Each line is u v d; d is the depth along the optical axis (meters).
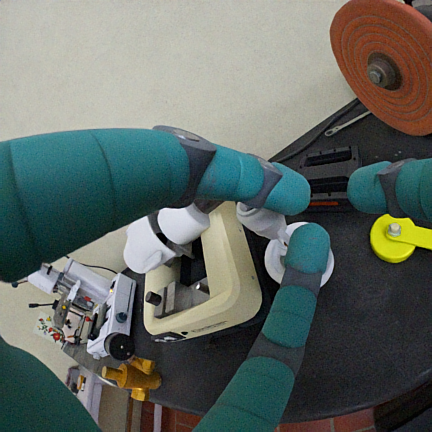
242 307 0.136
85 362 0.420
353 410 0.051
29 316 0.762
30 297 0.850
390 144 0.150
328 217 0.185
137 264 0.215
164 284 0.232
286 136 0.326
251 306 0.139
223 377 0.149
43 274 0.290
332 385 0.079
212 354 0.181
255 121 0.309
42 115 0.254
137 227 0.192
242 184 0.051
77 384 0.610
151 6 0.149
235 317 0.140
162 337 0.164
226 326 0.150
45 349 0.715
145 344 0.277
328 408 0.066
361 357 0.079
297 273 0.064
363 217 0.148
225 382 0.143
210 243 0.183
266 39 0.199
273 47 0.208
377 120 0.182
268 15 0.164
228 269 0.150
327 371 0.091
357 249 0.138
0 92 0.168
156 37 0.196
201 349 0.196
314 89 0.253
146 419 0.790
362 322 0.097
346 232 0.157
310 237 0.067
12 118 0.231
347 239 0.152
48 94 0.226
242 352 0.159
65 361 0.780
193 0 0.148
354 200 0.057
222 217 0.202
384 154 0.154
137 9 0.149
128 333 0.317
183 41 0.206
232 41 0.206
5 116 0.218
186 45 0.211
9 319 0.605
